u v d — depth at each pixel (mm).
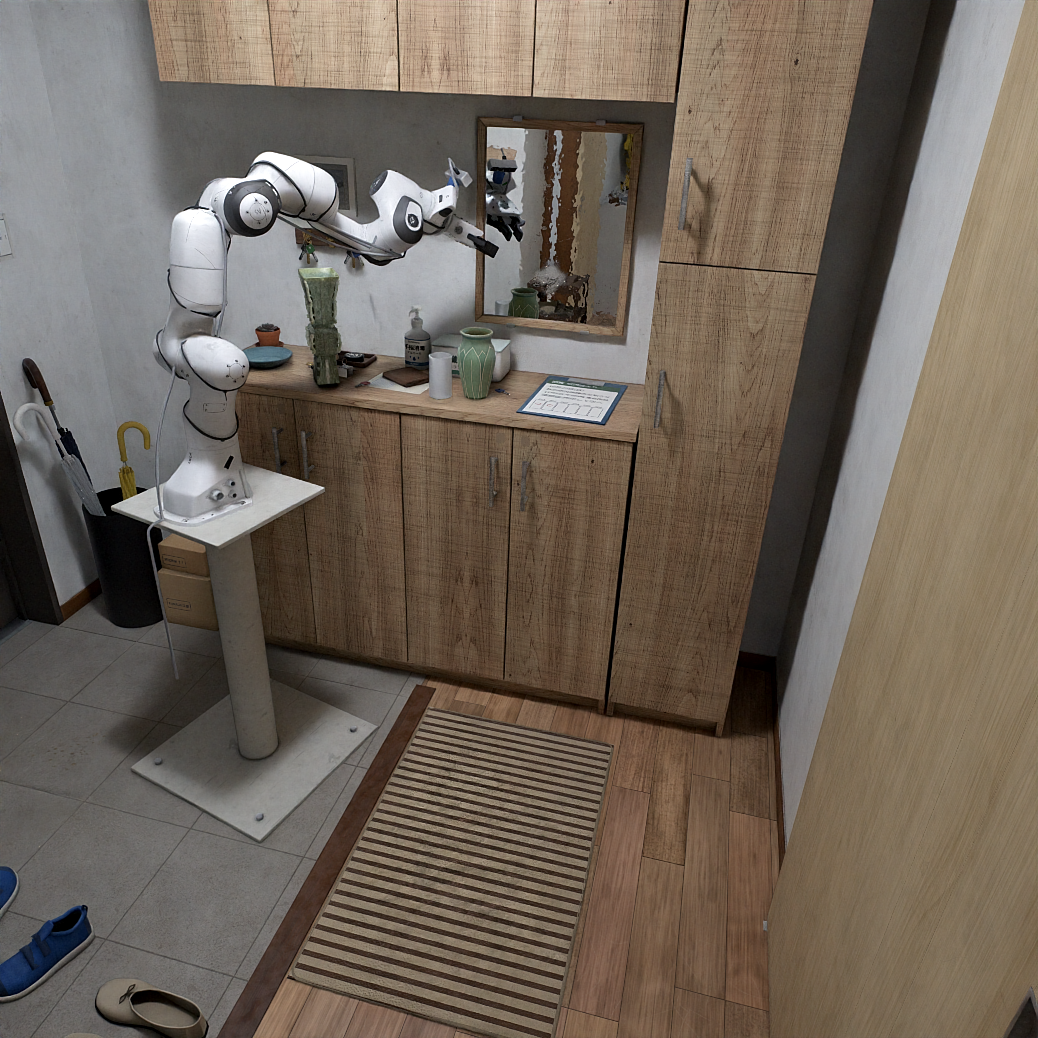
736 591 2120
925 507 1106
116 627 2744
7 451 2440
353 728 2322
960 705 871
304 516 2367
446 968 1717
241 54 1879
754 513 2009
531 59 1734
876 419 1693
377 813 2076
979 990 724
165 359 1722
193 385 1689
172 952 1732
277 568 2477
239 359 1673
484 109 2111
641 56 1681
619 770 2247
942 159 1474
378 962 1723
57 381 2588
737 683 2602
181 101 2300
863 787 1204
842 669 1460
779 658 2566
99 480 2839
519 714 2434
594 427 2008
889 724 1121
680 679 2290
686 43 1599
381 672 2585
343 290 2436
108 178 2462
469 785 2171
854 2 1504
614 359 2325
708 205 1721
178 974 1690
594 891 1902
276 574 2489
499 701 2483
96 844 1967
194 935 1768
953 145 1413
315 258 2370
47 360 2537
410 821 2057
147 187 2444
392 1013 1635
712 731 2399
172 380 1712
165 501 1790
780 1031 1520
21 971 1632
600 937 1799
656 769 2255
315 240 2366
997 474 865
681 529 2079
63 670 2536
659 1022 1638
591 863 1971
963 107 1385
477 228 2037
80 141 2431
